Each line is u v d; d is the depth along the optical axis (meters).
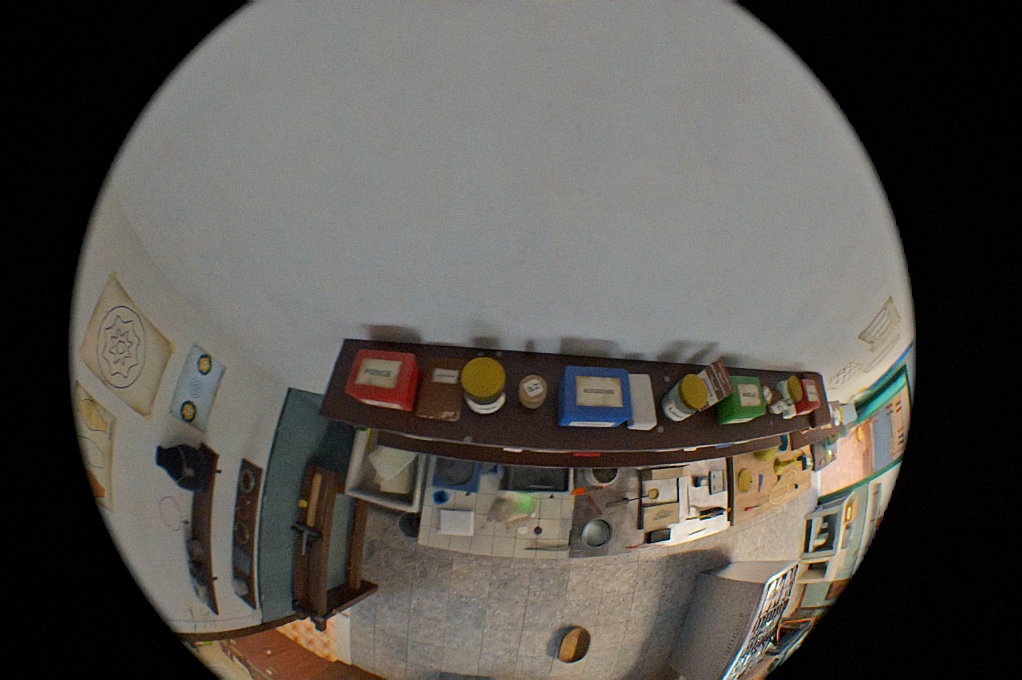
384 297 0.450
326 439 1.475
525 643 1.189
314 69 0.113
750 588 0.600
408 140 0.211
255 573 0.606
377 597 1.396
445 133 0.205
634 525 0.996
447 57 0.131
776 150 0.104
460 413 0.500
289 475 1.087
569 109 0.170
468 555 1.630
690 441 0.439
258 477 0.740
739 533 1.368
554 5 0.073
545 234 0.309
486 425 0.487
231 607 0.319
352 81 0.140
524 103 0.172
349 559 1.513
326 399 0.519
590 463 0.728
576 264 0.344
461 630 1.274
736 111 0.100
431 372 0.527
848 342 0.267
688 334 0.436
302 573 0.864
